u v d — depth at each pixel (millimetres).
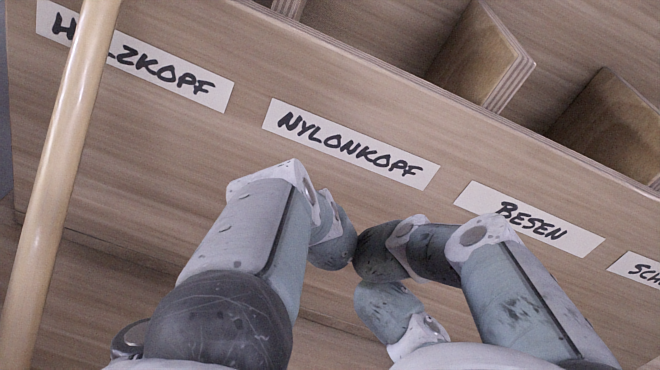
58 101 157
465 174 230
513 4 292
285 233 74
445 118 210
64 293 262
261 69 202
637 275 266
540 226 247
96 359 243
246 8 186
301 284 71
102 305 266
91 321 257
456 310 301
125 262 295
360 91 205
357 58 196
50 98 220
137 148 236
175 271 298
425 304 299
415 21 304
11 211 286
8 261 262
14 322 148
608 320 296
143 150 236
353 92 206
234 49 197
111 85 213
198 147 232
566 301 76
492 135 214
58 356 235
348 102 209
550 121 343
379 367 317
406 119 212
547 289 78
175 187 251
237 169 240
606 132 285
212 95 212
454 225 119
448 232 116
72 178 159
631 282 271
